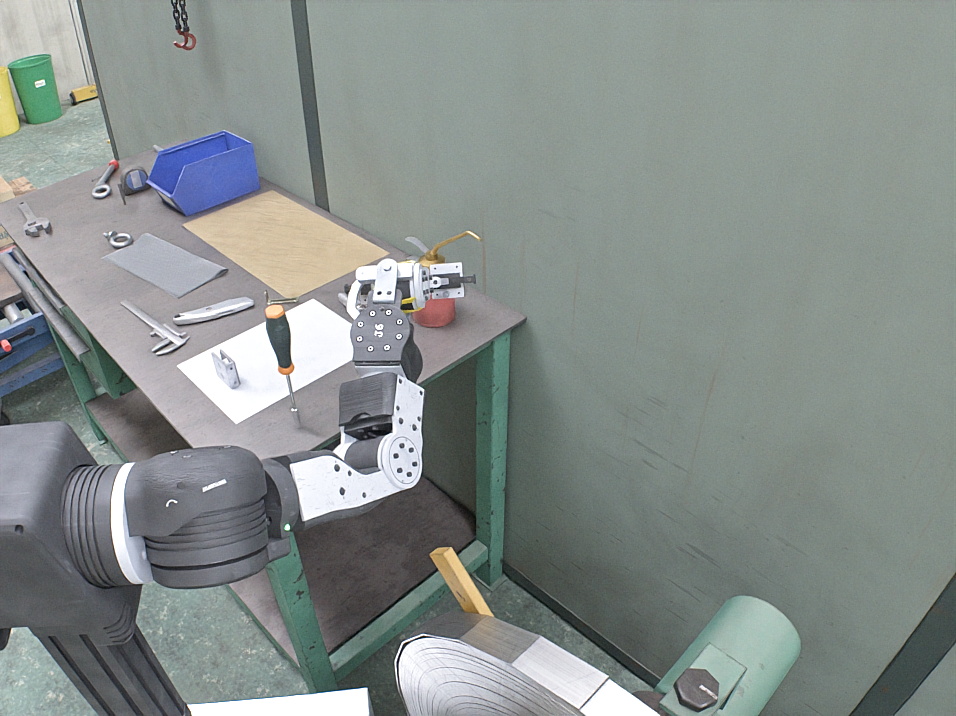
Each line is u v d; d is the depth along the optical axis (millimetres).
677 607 1411
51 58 4775
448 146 1301
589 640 1725
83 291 1432
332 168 1613
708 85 890
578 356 1300
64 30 5092
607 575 1539
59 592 504
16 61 4779
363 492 679
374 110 1409
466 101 1216
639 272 1113
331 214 1693
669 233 1039
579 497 1487
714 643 989
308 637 1346
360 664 1673
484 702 804
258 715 1104
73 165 4200
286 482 602
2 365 2229
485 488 1633
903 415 886
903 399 877
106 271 1495
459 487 1843
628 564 1466
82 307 1383
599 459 1385
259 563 550
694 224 1001
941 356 816
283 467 613
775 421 1045
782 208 892
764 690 948
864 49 730
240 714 1104
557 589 1718
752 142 882
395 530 1790
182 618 1760
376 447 720
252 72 1684
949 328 795
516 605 1809
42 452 516
